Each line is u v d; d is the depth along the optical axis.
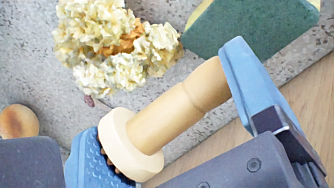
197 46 0.305
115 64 0.337
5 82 0.509
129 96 0.449
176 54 0.334
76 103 0.498
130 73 0.333
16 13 0.389
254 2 0.257
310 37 0.306
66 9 0.320
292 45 0.318
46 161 0.051
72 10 0.318
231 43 0.153
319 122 0.281
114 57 0.337
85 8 0.310
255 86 0.132
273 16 0.261
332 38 0.301
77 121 0.537
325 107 0.283
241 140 0.385
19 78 0.490
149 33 0.323
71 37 0.339
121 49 0.343
